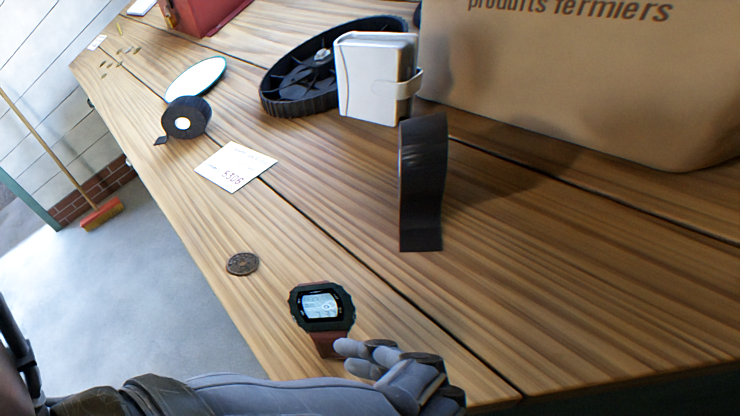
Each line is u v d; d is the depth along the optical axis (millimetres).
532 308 231
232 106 551
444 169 260
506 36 253
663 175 220
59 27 1419
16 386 91
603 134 236
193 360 1188
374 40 324
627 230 219
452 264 270
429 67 322
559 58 233
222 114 558
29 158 1893
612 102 223
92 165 1940
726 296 186
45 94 1628
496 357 231
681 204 210
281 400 130
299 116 443
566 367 210
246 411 132
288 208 393
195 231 473
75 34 1440
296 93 455
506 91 275
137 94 814
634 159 229
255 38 599
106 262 1798
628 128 223
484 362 236
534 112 266
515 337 229
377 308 289
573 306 219
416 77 309
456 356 244
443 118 262
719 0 167
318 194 376
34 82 1590
